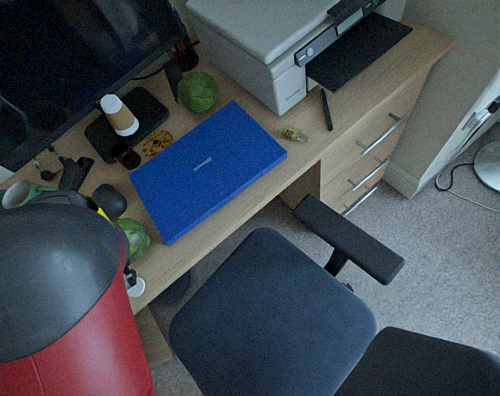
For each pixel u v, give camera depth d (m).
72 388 0.140
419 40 0.654
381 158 1.012
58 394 0.137
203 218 0.577
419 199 1.224
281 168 0.597
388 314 1.071
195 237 0.576
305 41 0.540
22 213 0.147
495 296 1.017
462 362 0.269
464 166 1.238
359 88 0.637
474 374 0.247
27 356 0.130
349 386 0.495
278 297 0.743
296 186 1.001
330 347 0.671
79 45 0.563
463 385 0.250
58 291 0.137
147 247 0.593
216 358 0.719
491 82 0.680
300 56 0.539
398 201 1.242
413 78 0.630
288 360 0.678
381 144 0.894
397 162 1.156
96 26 0.563
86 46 0.572
